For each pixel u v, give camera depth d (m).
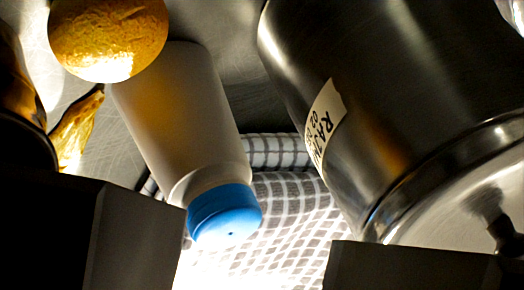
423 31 0.398
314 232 0.561
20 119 0.342
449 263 0.114
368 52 0.404
